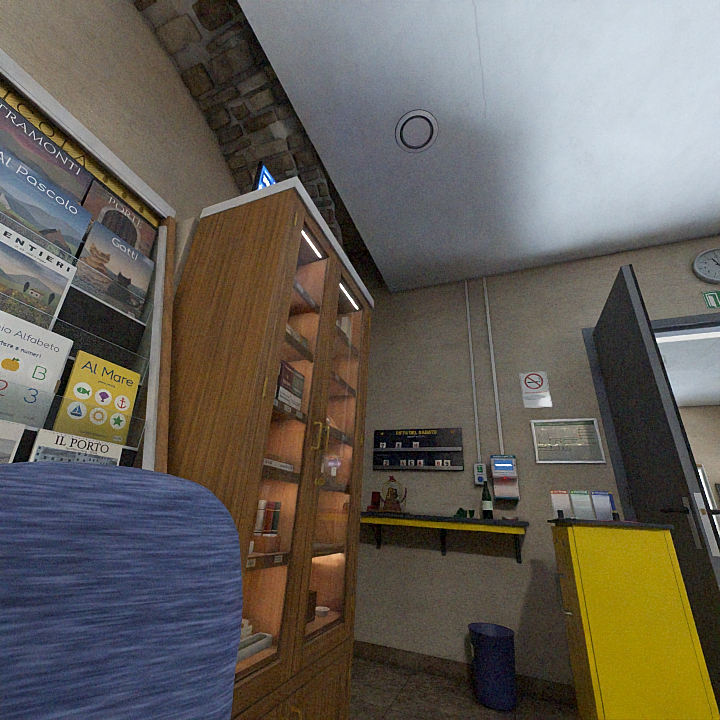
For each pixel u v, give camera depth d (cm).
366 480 295.1
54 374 88.7
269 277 122.4
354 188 249.3
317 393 140.9
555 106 192.9
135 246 140.4
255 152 214.6
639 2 153.1
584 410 254.4
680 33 161.8
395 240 293.8
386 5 159.0
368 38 170.4
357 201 259.5
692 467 151.7
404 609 247.6
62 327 102.3
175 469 103.6
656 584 113.8
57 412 91.9
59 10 138.6
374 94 192.9
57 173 116.4
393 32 167.7
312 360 149.5
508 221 268.2
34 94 114.0
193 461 102.2
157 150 175.2
